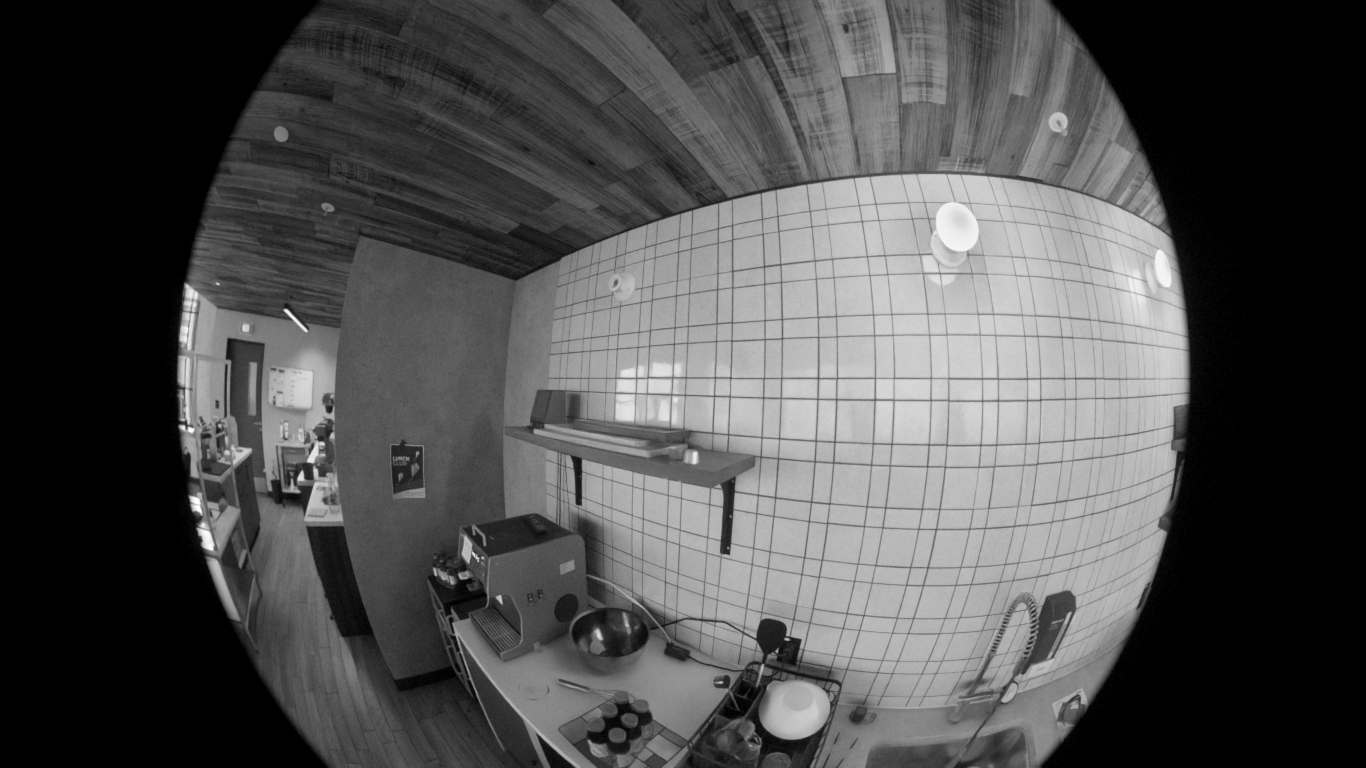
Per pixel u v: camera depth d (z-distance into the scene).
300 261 0.868
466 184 0.855
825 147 0.717
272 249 0.561
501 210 1.069
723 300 1.037
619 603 1.184
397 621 0.949
